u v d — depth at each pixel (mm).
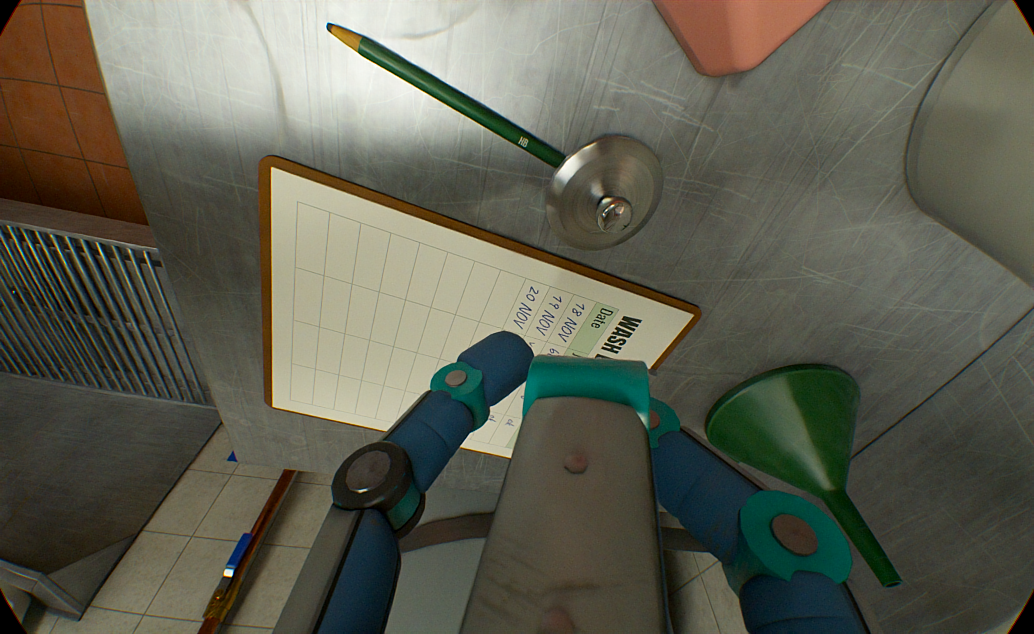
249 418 336
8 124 973
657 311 261
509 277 244
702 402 328
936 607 288
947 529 294
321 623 52
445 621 397
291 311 259
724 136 198
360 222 220
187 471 917
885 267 247
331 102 187
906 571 315
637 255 240
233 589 719
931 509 308
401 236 226
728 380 311
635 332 273
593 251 238
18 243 746
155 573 749
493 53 175
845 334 282
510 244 231
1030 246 237
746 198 218
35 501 778
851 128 195
